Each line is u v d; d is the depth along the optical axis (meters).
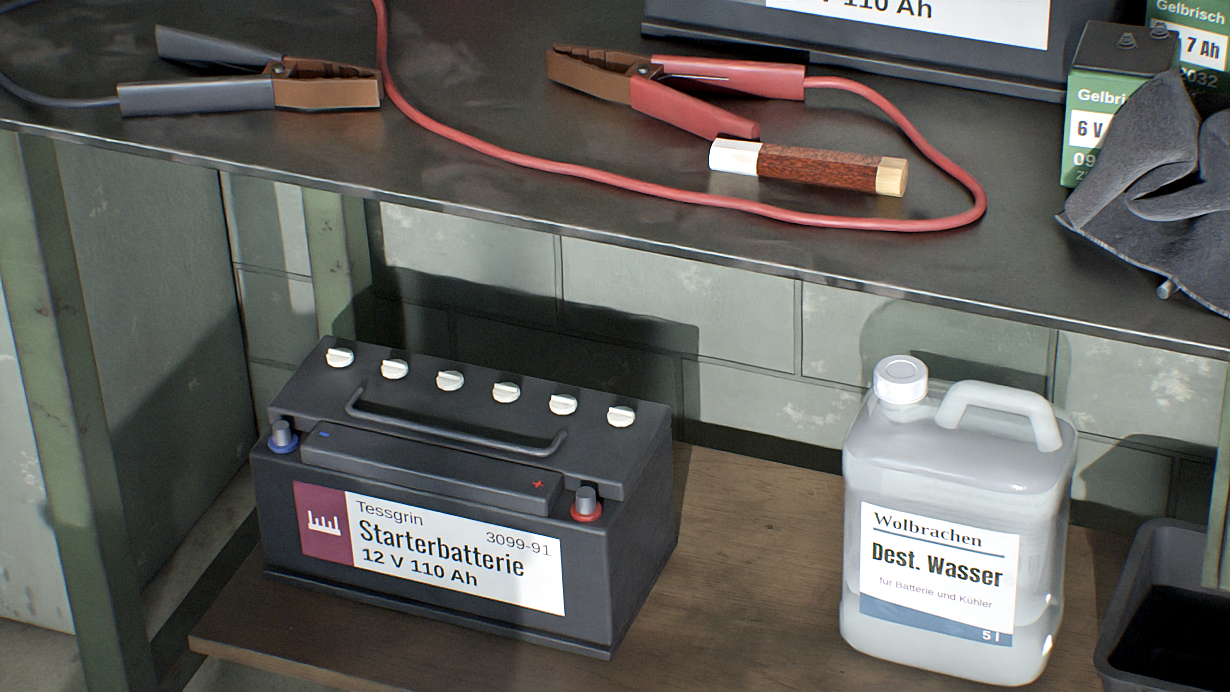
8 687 2.697
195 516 2.878
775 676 2.400
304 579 2.510
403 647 2.447
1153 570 2.355
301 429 2.463
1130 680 2.182
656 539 2.481
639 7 2.050
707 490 2.614
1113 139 1.756
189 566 2.838
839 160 1.827
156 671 2.461
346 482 2.420
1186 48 1.882
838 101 1.930
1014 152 1.867
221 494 2.933
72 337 2.174
